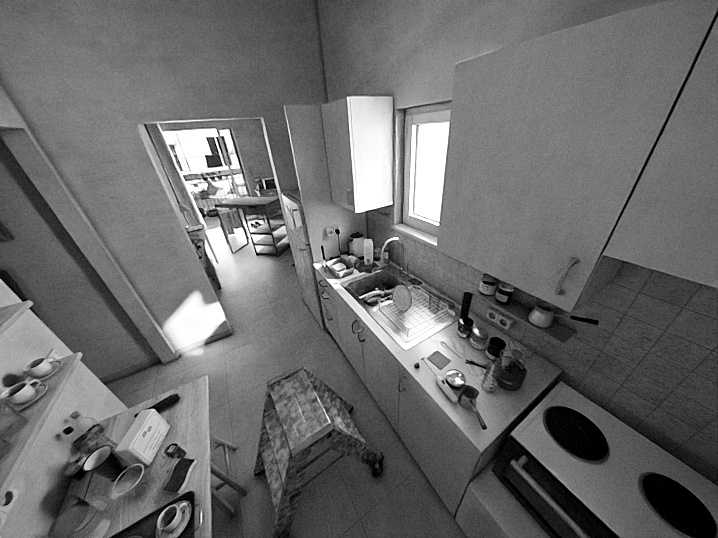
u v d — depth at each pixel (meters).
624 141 0.509
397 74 1.419
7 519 0.726
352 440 1.210
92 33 1.410
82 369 1.218
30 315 1.041
